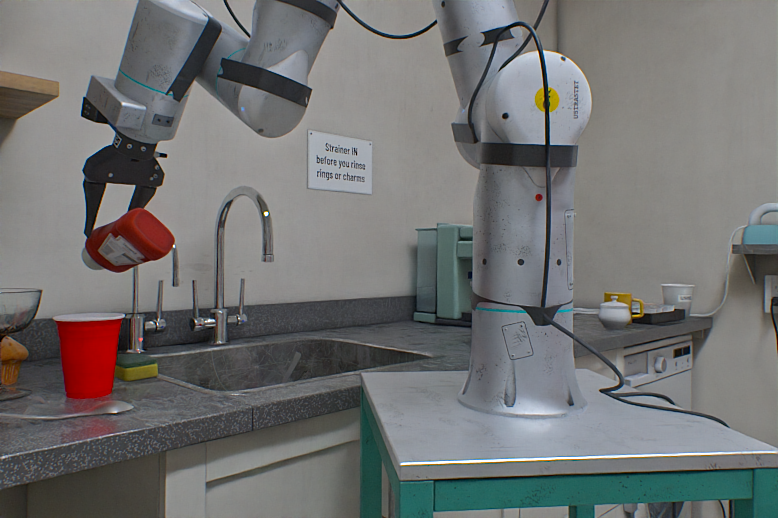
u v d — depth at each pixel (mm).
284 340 1472
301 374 1500
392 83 1900
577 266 2512
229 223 1508
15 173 1187
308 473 947
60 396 899
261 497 888
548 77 703
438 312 1830
